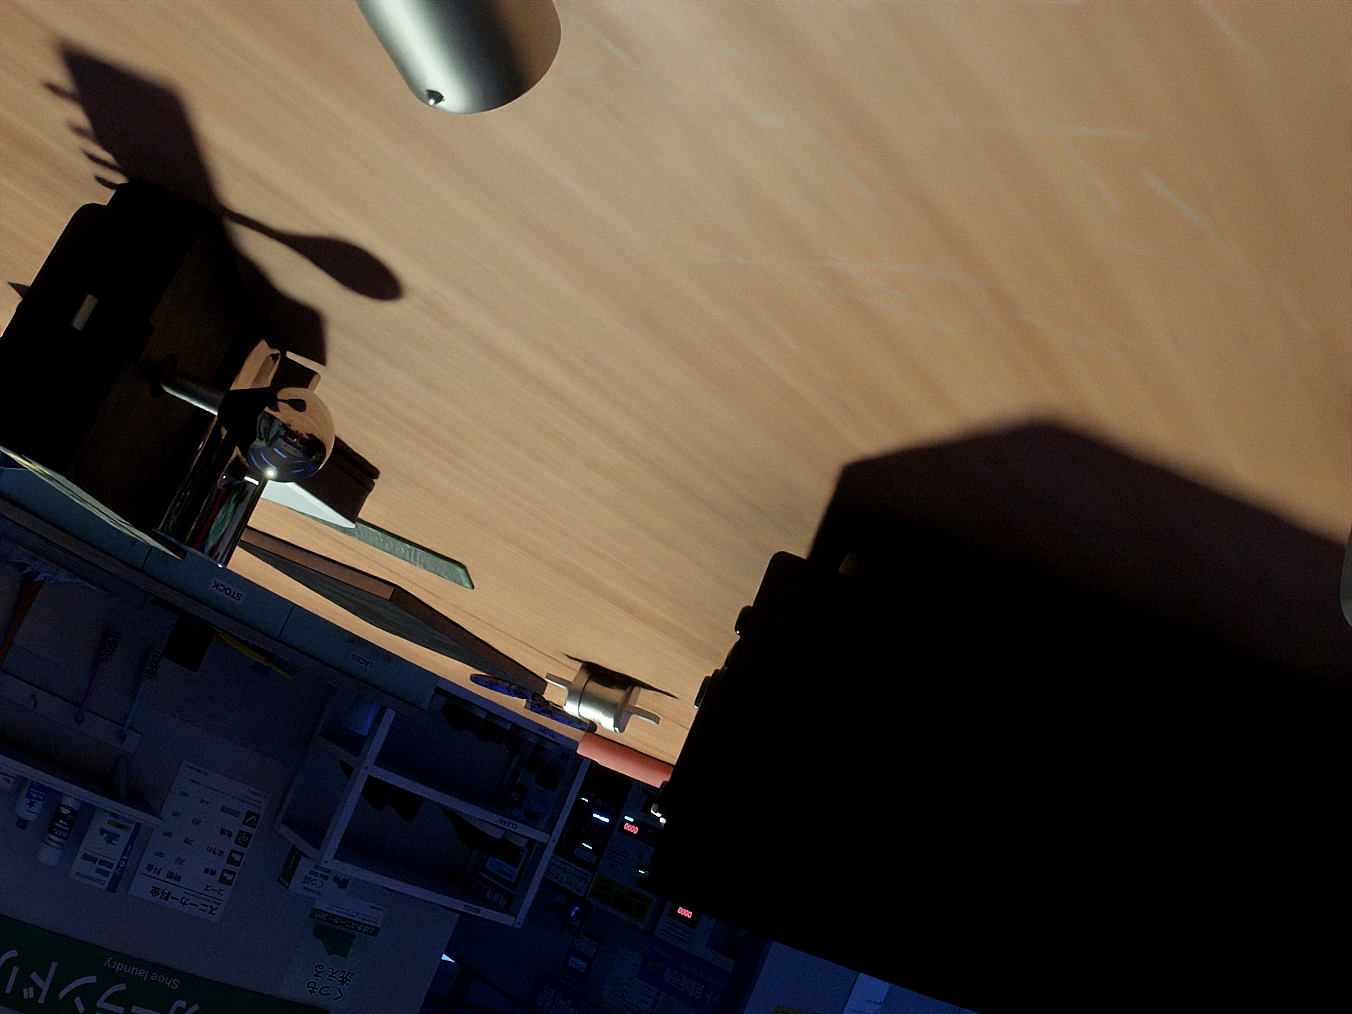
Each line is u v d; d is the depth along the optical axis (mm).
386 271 179
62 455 169
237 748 2904
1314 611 153
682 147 113
